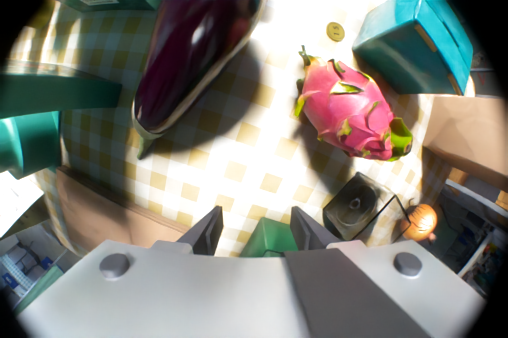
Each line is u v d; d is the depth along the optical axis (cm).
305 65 13.7
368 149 10.8
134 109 12.3
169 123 13.8
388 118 9.5
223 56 9.8
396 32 7.8
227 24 7.7
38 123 12.6
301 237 7.4
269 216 22.7
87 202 19.6
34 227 125.1
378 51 11.6
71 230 22.2
